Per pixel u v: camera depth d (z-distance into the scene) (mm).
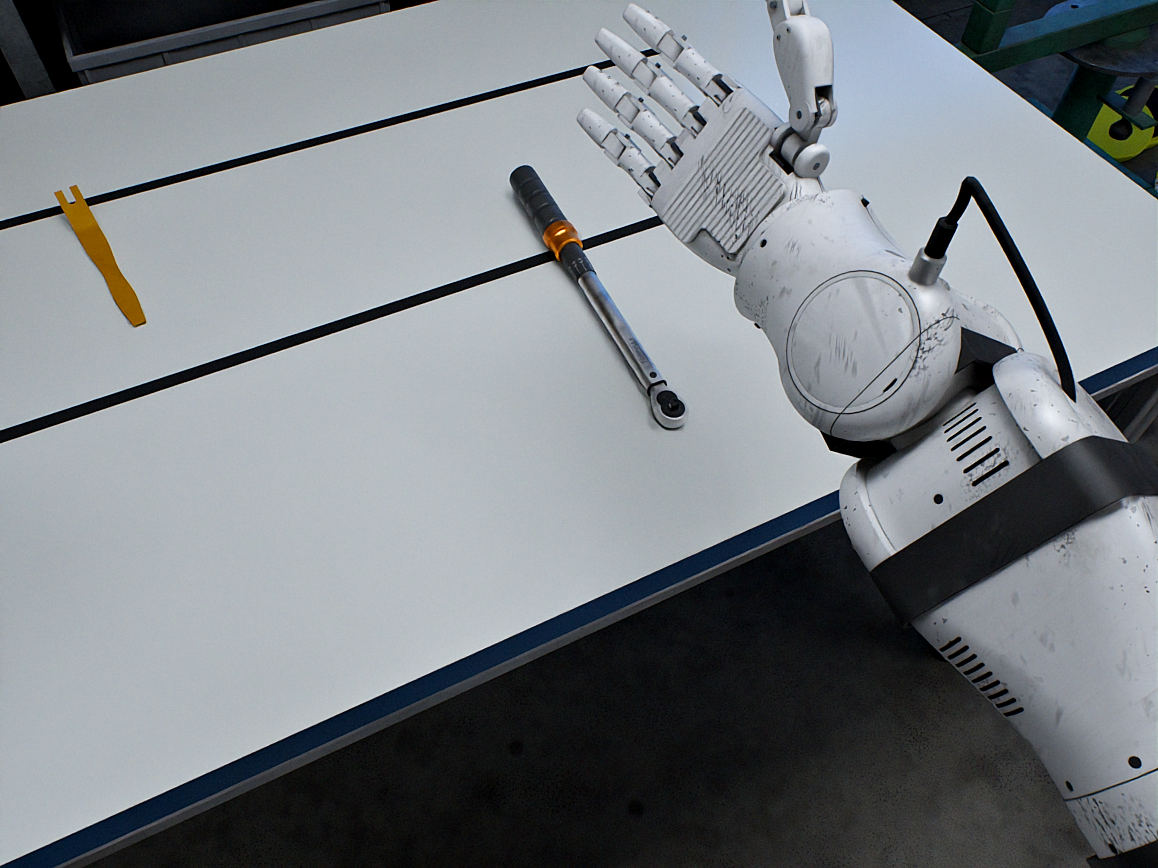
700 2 1081
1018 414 343
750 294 436
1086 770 327
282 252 825
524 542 651
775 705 1361
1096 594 325
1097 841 330
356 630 611
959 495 359
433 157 906
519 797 1281
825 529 1540
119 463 688
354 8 1244
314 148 913
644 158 535
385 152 910
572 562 642
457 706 1357
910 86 983
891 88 981
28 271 808
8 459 690
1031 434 338
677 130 935
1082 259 827
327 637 608
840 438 400
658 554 646
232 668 595
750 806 1276
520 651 633
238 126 934
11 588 627
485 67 999
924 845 1248
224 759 560
